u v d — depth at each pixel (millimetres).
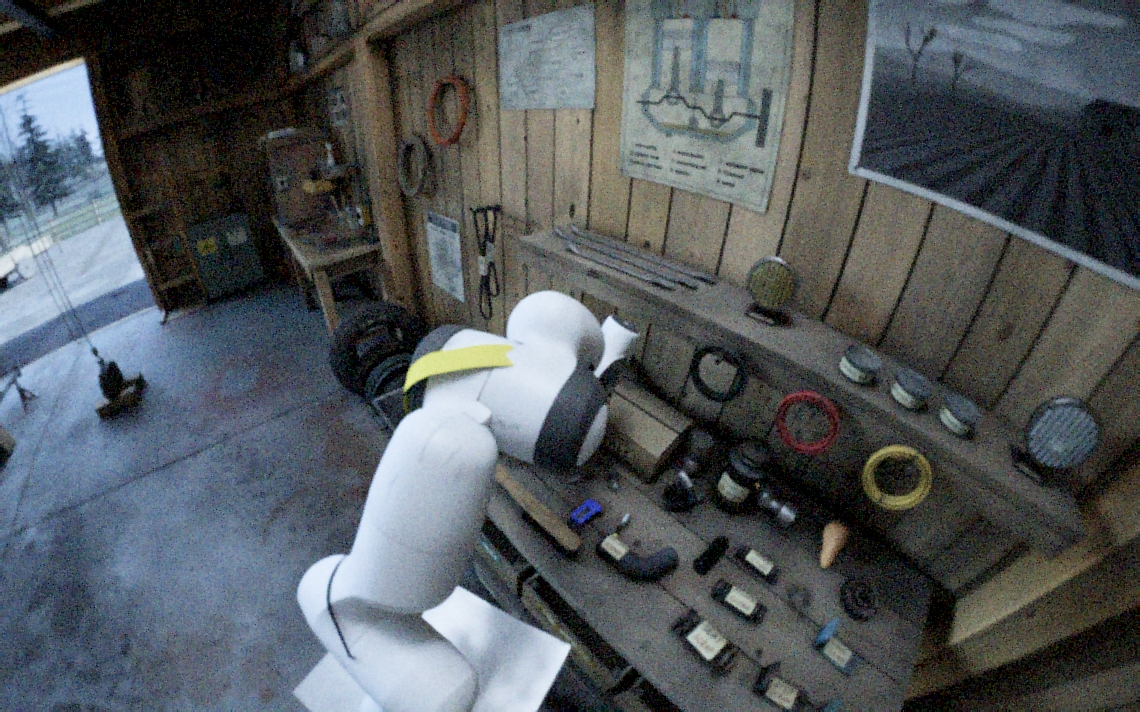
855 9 373
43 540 1264
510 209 1437
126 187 2965
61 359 2962
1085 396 211
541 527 779
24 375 2689
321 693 498
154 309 3850
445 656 315
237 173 3860
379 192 2089
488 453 309
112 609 1094
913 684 425
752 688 450
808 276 673
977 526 404
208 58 2928
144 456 1951
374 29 1481
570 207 1187
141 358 2938
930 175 395
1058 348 252
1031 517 223
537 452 332
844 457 695
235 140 3672
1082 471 211
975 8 207
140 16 2222
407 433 304
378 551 292
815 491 780
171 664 976
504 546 1262
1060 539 177
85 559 1263
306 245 2570
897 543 585
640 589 668
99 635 964
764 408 862
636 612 627
